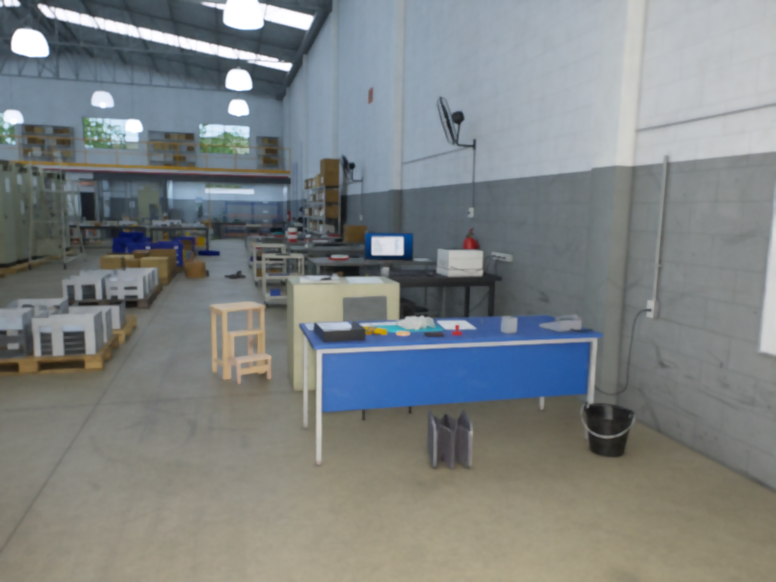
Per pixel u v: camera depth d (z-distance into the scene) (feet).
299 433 13.287
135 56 86.770
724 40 11.842
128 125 77.390
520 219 19.980
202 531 9.247
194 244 65.900
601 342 14.991
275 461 11.808
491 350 12.355
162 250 42.222
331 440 12.915
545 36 18.277
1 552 8.664
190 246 56.448
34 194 48.669
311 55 65.681
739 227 11.549
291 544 8.922
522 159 19.781
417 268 30.796
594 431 12.362
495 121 21.691
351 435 13.217
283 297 30.070
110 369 18.238
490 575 8.255
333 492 10.560
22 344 19.249
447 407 15.203
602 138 14.815
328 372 11.526
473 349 12.247
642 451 12.645
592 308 15.329
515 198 20.298
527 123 19.421
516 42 20.067
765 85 10.975
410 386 12.002
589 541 9.157
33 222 48.504
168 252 42.354
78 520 9.537
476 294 23.594
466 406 15.308
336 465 11.666
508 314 20.951
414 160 30.797
